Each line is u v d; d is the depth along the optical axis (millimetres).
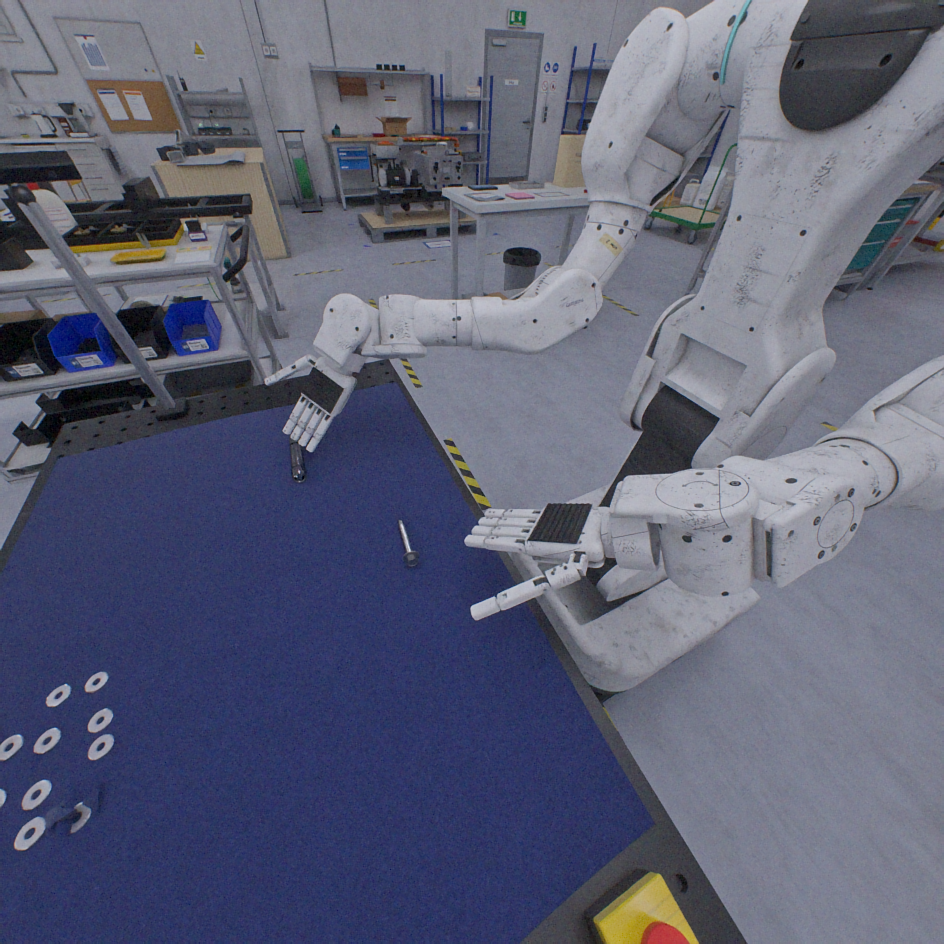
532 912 334
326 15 5087
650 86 427
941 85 276
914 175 348
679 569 339
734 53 375
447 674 472
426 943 321
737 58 374
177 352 1458
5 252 1167
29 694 451
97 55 4639
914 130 295
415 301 599
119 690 455
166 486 694
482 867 354
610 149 482
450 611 530
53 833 365
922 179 3201
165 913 331
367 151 5652
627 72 449
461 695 456
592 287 559
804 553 306
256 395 915
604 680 903
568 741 424
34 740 419
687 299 588
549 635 512
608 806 385
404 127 5719
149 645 493
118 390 1853
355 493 687
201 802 384
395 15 5333
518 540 434
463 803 386
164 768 403
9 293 1142
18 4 4231
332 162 6078
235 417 845
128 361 1419
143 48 4729
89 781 393
